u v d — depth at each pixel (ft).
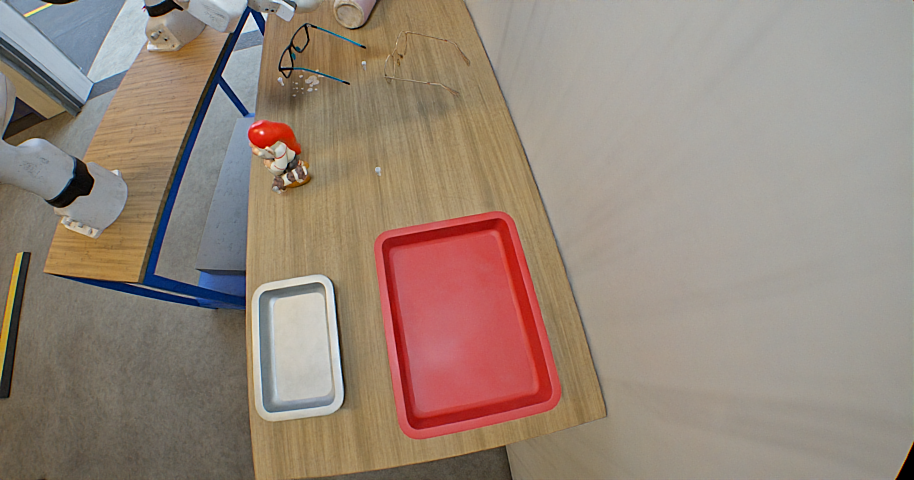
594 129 1.006
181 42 2.649
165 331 4.054
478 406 1.161
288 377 1.222
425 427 1.058
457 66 1.840
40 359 3.823
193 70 2.530
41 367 3.775
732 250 0.573
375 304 1.339
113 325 4.077
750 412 0.530
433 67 1.841
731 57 0.488
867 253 0.308
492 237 1.423
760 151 0.475
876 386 0.301
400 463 1.112
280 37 2.004
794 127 0.398
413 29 1.980
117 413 3.601
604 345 1.154
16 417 3.439
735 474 0.552
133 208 2.027
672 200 0.729
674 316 0.772
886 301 0.289
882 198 0.285
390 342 1.158
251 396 1.206
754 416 0.519
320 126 1.697
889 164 0.274
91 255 1.899
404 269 1.379
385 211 1.498
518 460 2.920
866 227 0.307
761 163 0.478
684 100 0.631
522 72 1.467
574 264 1.311
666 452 0.820
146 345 3.977
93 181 1.791
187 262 4.434
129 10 7.348
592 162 1.056
